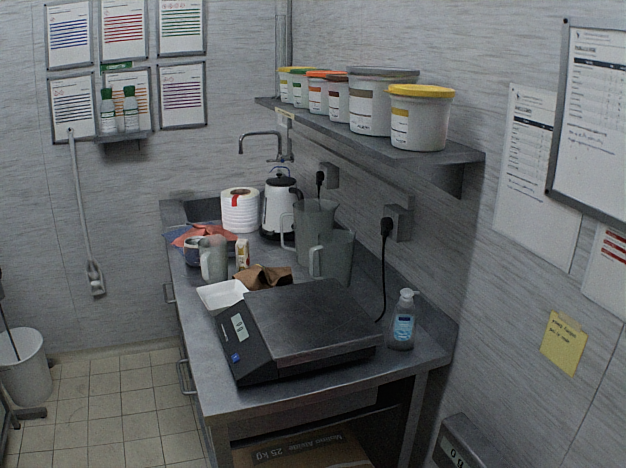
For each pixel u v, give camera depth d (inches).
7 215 77.30
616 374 25.34
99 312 92.28
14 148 73.45
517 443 35.42
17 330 81.80
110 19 71.45
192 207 87.21
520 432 35.04
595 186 25.76
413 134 34.63
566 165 27.88
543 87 28.89
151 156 84.58
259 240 69.20
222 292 54.33
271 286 56.01
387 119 39.64
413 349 44.78
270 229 69.03
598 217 25.67
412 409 45.94
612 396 25.63
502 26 31.30
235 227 71.14
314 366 40.87
